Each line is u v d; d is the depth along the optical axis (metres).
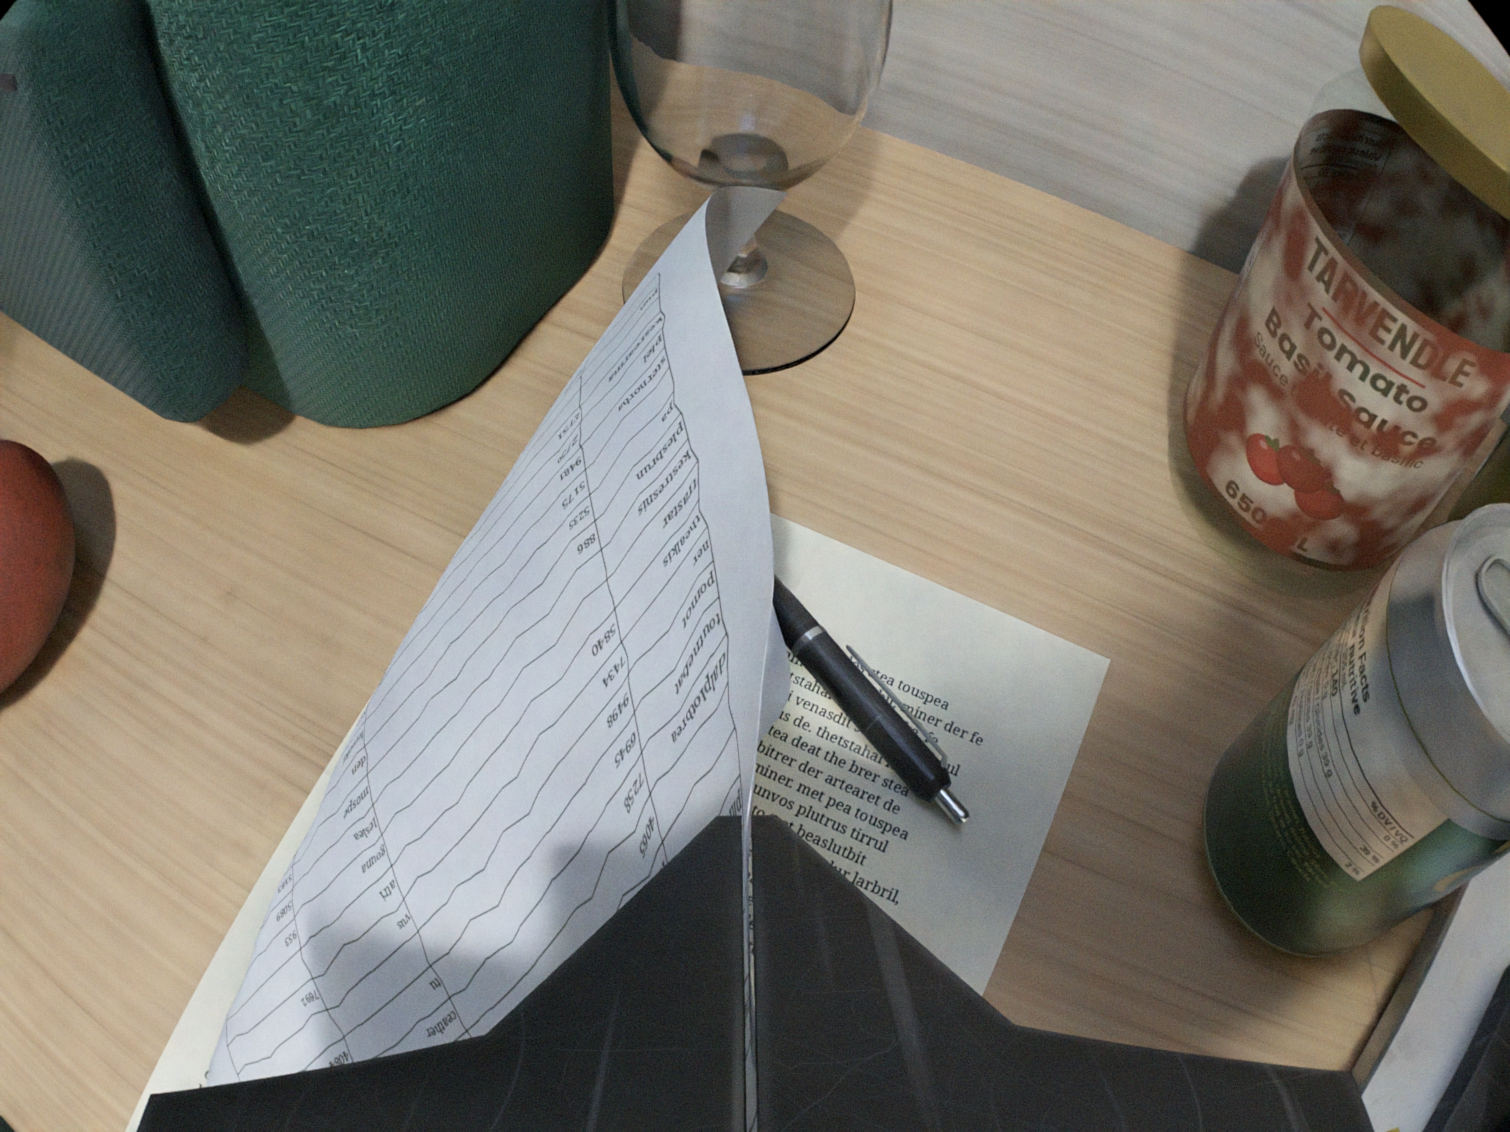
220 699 0.292
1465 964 0.245
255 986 0.242
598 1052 0.071
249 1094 0.063
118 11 0.180
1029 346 0.357
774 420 0.340
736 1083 0.067
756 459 0.165
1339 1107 0.058
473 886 0.209
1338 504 0.273
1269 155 0.350
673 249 0.244
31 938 0.254
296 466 0.328
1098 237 0.384
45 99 0.180
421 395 0.324
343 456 0.330
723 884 0.098
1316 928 0.236
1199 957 0.266
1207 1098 0.061
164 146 0.220
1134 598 0.315
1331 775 0.207
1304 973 0.263
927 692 0.299
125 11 0.182
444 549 0.316
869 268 0.371
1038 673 0.303
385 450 0.331
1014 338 0.359
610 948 0.086
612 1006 0.077
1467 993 0.241
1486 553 0.185
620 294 0.362
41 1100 0.231
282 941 0.240
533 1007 0.077
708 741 0.152
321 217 0.255
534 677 0.205
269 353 0.304
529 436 0.335
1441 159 0.188
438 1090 0.066
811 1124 0.063
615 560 0.196
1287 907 0.238
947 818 0.283
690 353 0.201
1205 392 0.301
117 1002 0.249
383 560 0.313
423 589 0.310
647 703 0.173
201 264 0.252
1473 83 0.195
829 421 0.340
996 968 0.265
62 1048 0.240
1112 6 0.334
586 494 0.212
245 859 0.271
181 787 0.279
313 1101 0.063
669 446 0.194
